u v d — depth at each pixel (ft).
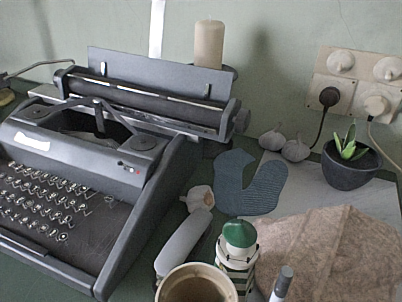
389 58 1.875
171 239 1.435
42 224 1.574
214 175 2.092
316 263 1.389
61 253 1.472
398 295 1.437
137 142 1.652
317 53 2.073
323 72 2.089
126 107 1.855
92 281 1.319
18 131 1.789
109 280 1.305
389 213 1.857
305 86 2.225
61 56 3.057
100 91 1.798
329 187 2.036
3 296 1.389
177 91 1.776
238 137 2.518
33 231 1.558
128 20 2.528
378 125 2.165
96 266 1.415
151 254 1.583
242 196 1.916
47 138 1.720
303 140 2.464
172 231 1.705
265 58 2.233
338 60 1.980
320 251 1.431
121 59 1.854
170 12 2.341
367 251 1.475
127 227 1.407
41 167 1.779
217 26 1.861
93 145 1.652
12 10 2.993
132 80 1.872
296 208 1.871
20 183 1.622
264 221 1.623
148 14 2.425
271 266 1.431
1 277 1.463
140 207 1.448
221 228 1.731
